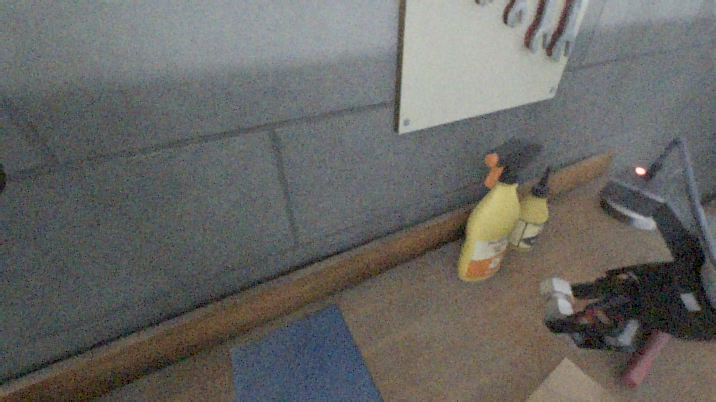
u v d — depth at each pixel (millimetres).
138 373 395
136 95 260
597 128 704
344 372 401
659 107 811
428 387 385
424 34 343
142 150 284
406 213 530
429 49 357
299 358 419
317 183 402
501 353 419
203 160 316
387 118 400
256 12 269
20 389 327
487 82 432
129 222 314
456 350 424
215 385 394
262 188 367
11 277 289
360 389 384
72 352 363
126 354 369
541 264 554
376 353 424
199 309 404
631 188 257
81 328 352
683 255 254
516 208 453
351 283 517
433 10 333
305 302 484
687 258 252
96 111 253
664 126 905
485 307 481
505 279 528
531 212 532
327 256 491
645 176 262
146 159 290
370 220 494
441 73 384
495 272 532
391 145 429
